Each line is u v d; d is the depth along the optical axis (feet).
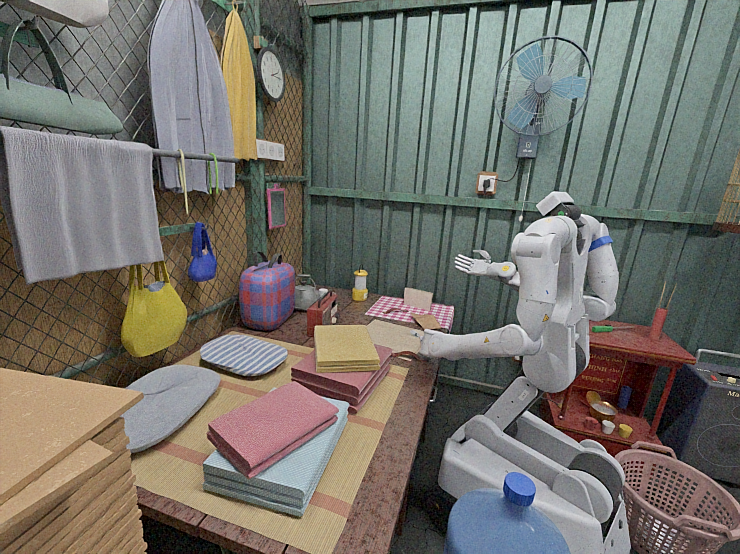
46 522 1.063
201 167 4.346
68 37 3.281
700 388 5.488
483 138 6.576
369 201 7.561
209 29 4.812
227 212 5.583
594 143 6.068
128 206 3.320
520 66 5.254
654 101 5.678
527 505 2.425
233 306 5.810
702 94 5.479
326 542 2.385
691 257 6.055
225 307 5.857
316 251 8.263
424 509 4.951
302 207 7.583
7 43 2.513
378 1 6.352
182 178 4.133
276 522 2.499
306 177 7.607
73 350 3.661
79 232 2.961
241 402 3.762
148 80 4.083
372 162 7.328
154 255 3.635
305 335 5.462
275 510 2.583
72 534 1.141
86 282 3.690
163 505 2.586
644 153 5.889
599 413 5.959
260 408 3.076
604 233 4.085
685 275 6.147
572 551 3.586
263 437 2.735
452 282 7.452
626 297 6.516
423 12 6.357
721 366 5.887
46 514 1.066
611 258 4.055
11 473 0.958
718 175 5.667
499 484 3.929
